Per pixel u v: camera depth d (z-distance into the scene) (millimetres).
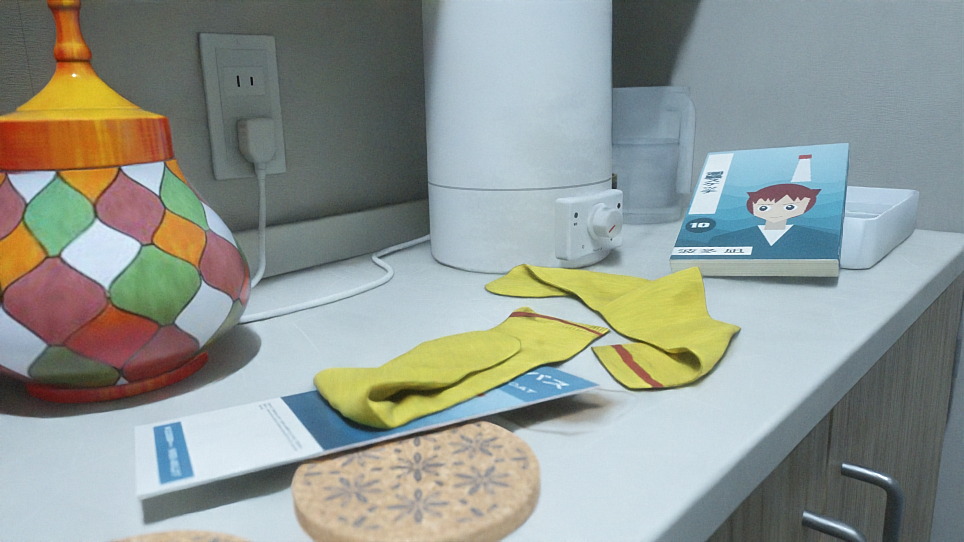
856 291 559
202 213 417
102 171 376
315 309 554
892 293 551
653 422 353
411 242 754
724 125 942
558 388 363
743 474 326
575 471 310
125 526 280
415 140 783
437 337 483
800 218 605
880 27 804
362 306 558
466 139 623
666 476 304
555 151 615
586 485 299
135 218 378
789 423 366
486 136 614
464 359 420
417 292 592
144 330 370
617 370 412
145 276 370
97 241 365
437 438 321
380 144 748
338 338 487
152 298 371
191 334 391
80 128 369
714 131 952
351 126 717
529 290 569
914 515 726
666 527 273
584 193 637
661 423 351
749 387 390
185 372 423
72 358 360
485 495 275
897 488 459
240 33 613
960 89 766
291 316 538
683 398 378
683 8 947
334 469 297
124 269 366
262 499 295
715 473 307
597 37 619
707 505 299
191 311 386
